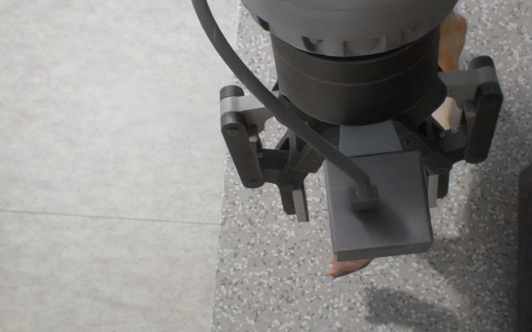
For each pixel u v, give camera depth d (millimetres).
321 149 322
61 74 1644
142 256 1566
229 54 313
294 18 324
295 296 640
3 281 1567
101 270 1564
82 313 1549
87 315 1548
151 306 1547
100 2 1672
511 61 671
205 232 1570
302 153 446
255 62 679
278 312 638
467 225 646
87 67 1645
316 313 637
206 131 1609
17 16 1673
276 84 430
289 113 317
